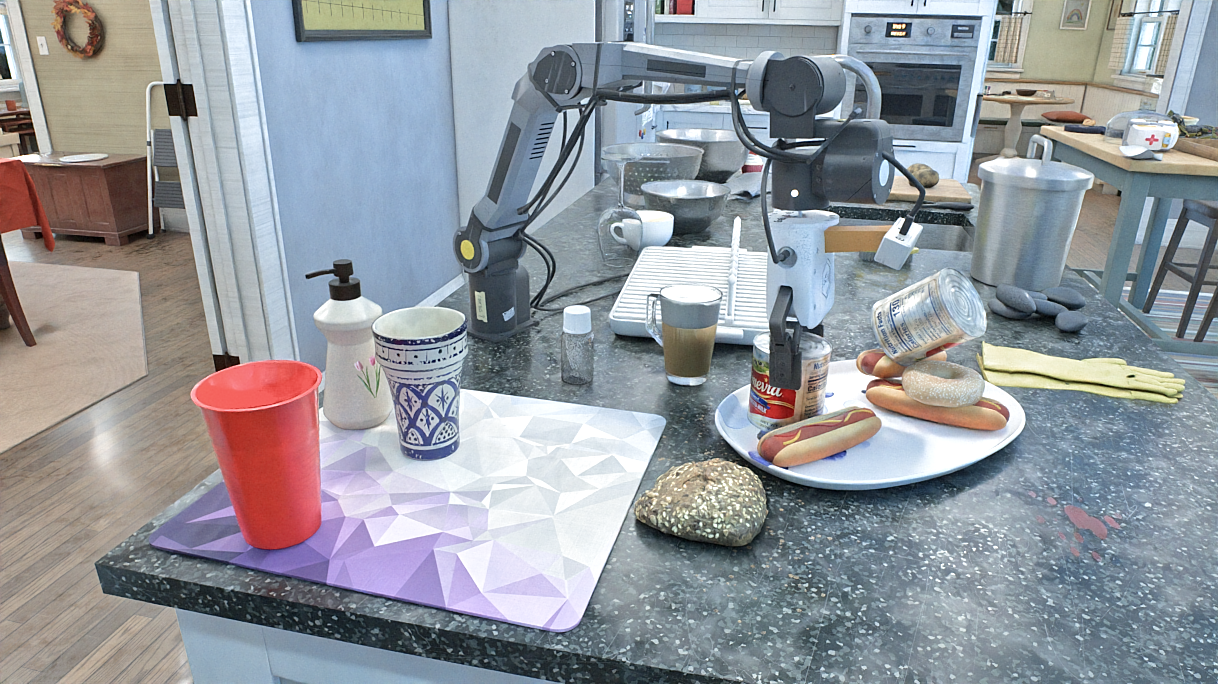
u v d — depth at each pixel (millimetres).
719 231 1668
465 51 3453
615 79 831
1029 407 900
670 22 5556
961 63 4692
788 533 667
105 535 2131
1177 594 596
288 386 652
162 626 1811
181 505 689
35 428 2676
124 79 4988
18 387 2976
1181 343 3106
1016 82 8939
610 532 660
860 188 697
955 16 4612
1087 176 1244
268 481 597
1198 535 669
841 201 727
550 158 3546
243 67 2152
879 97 1645
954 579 612
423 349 705
